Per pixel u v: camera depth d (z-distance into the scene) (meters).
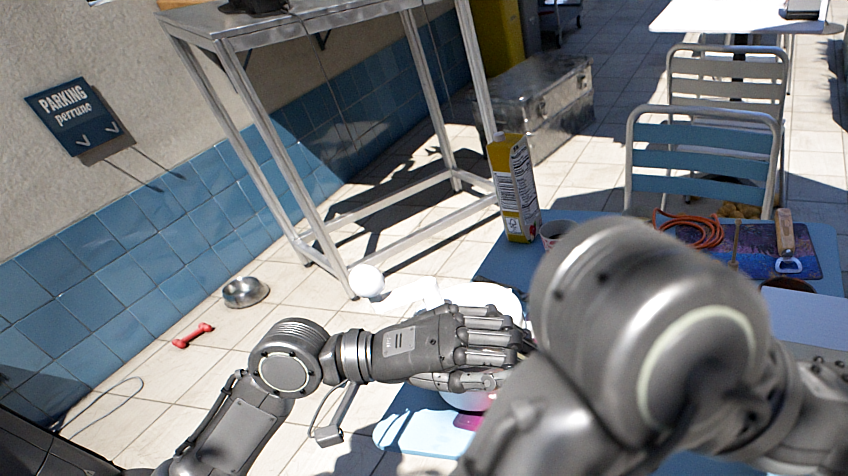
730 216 2.492
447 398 0.769
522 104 2.805
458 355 0.581
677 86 1.902
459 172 2.747
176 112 2.138
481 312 0.631
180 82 2.139
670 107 1.402
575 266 0.188
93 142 1.883
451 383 0.597
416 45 2.370
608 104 3.676
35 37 1.712
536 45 4.471
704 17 2.212
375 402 1.867
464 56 4.032
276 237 2.650
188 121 2.185
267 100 2.510
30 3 1.687
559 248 0.199
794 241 1.000
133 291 2.066
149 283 2.116
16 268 1.737
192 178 2.223
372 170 3.159
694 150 2.107
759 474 0.690
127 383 1.997
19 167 1.716
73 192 1.856
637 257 0.175
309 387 0.584
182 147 2.175
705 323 0.168
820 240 1.047
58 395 1.884
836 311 0.661
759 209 2.548
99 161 1.915
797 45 4.360
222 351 2.098
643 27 4.960
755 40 4.022
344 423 1.807
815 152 3.018
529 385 0.196
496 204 2.788
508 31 3.958
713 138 1.422
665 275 0.163
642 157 1.504
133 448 1.778
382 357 0.592
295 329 0.580
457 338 0.586
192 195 2.232
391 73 3.288
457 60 3.950
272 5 1.661
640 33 4.830
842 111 3.394
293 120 2.655
